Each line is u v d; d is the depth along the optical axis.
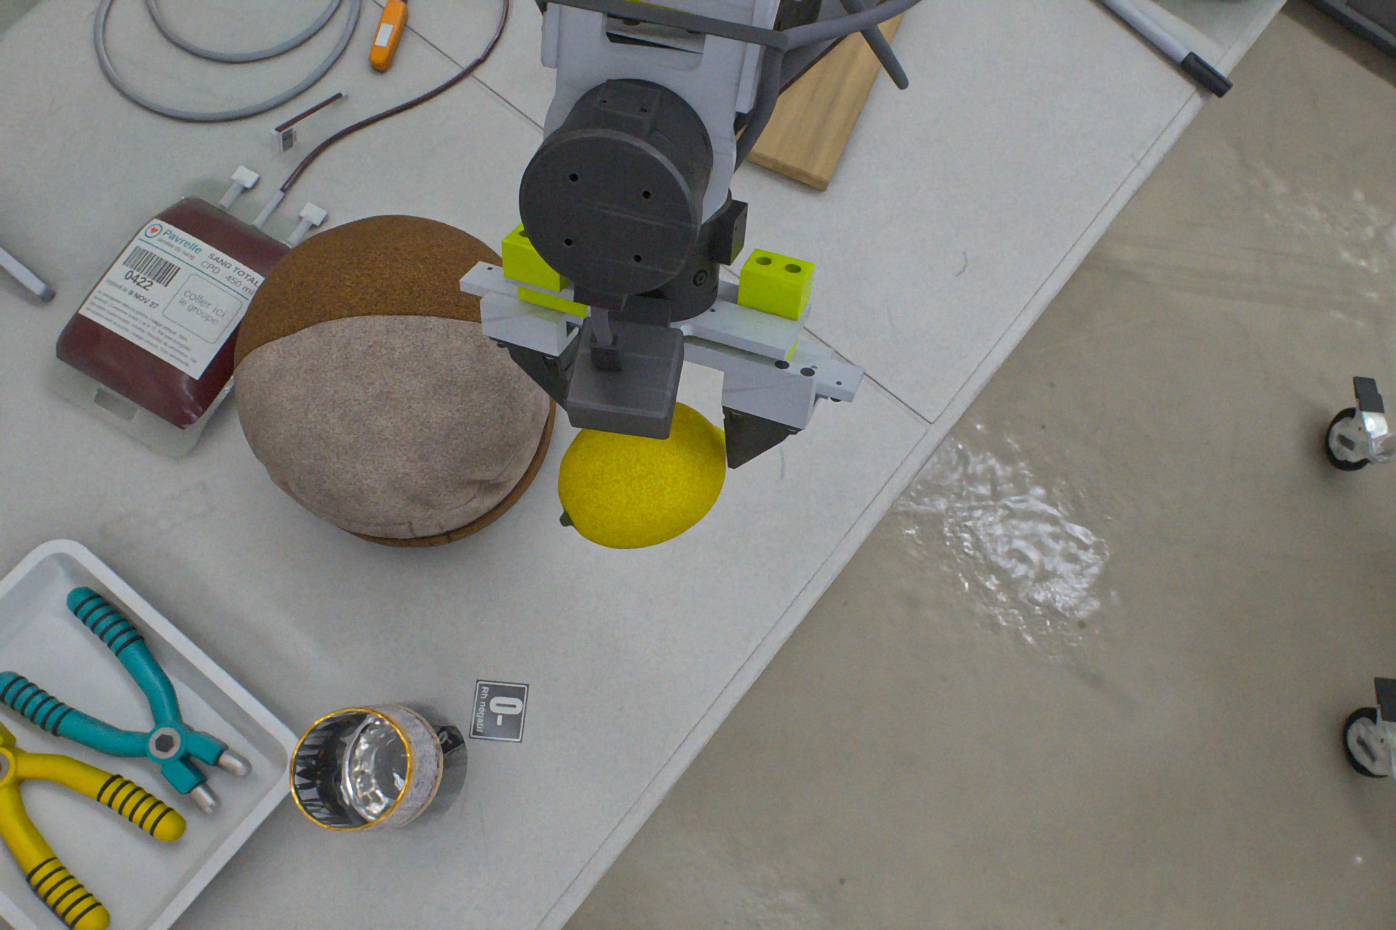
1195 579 1.501
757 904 1.361
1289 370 1.592
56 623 0.690
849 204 0.802
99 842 0.657
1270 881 1.398
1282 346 1.602
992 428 1.546
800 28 0.349
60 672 0.683
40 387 0.735
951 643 1.461
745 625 0.715
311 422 0.592
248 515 0.719
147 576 0.705
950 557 1.492
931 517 1.506
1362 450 1.462
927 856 1.386
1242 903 1.390
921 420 0.761
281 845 0.666
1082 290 1.610
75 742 0.672
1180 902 1.386
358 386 0.586
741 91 0.365
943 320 0.780
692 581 0.721
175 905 0.626
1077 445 1.545
